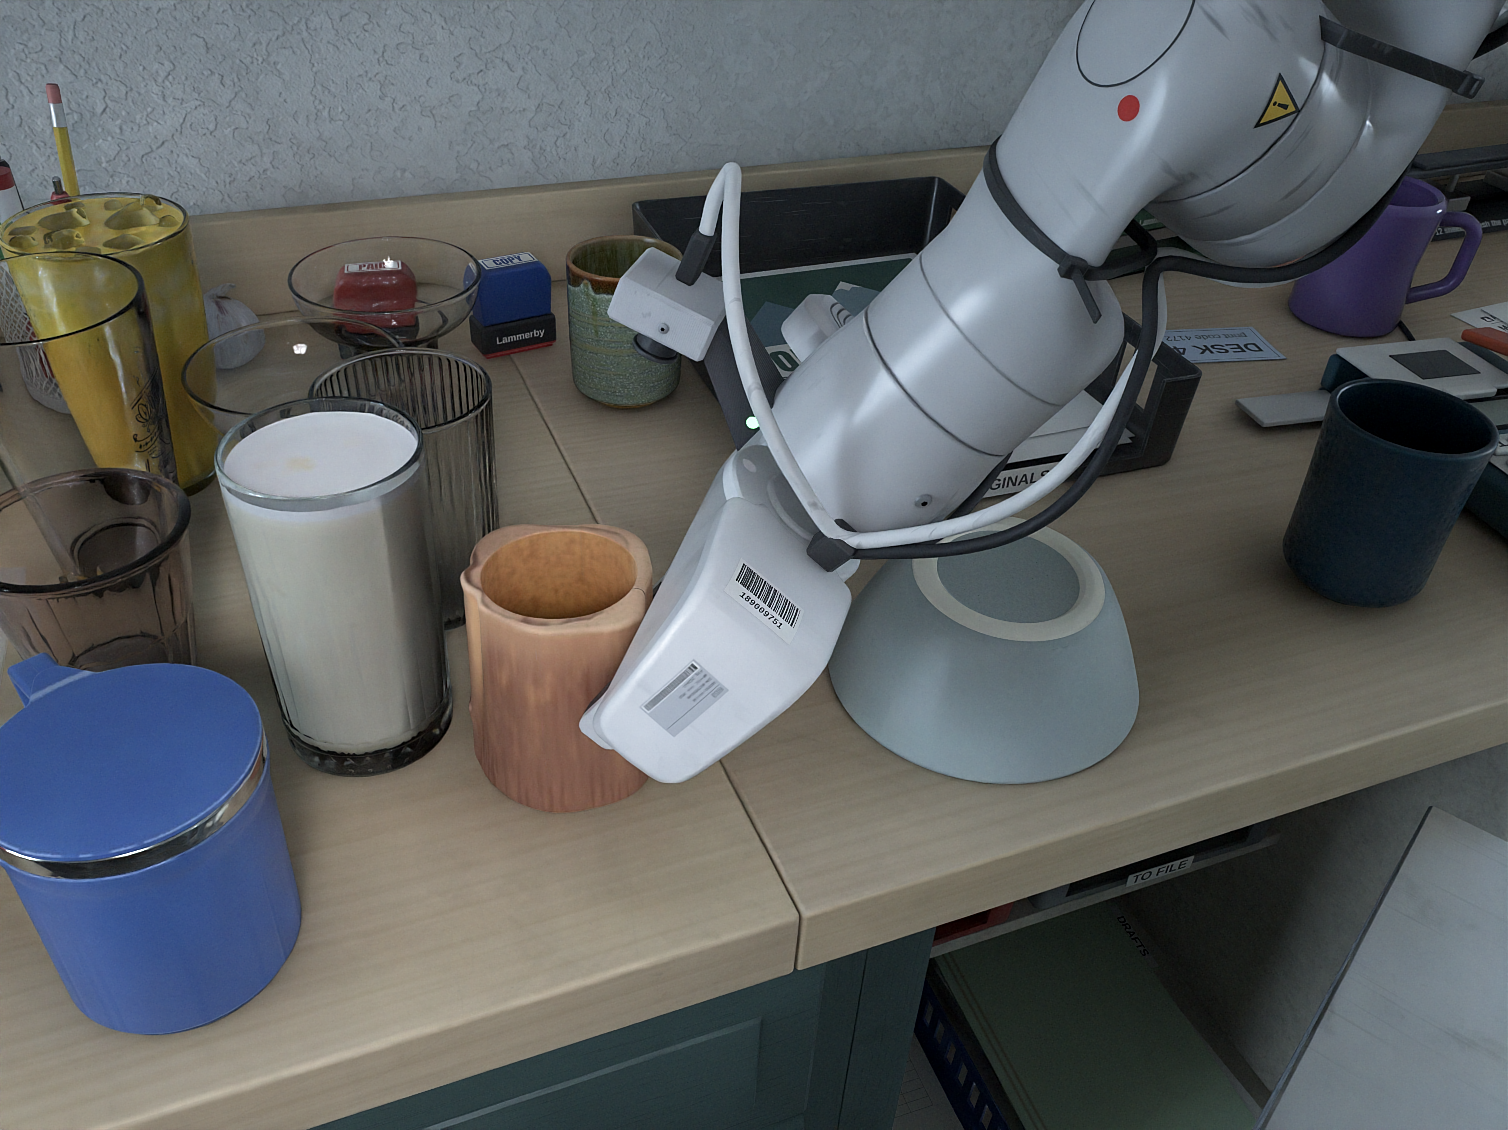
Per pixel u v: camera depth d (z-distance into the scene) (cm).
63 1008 43.6
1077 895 108.9
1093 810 53.5
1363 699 60.2
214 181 82.9
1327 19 32.4
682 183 93.5
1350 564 63.3
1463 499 61.0
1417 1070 50.2
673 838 51.1
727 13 89.4
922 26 95.7
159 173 81.4
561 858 50.0
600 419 78.1
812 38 92.9
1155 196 34.0
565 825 51.4
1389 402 65.1
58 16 74.4
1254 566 68.7
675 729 39.9
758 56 92.1
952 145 102.7
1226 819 56.9
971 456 40.5
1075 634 53.4
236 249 84.0
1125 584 66.8
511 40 84.9
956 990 131.5
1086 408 80.5
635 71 89.3
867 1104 69.3
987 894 52.7
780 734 56.3
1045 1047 126.6
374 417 49.9
